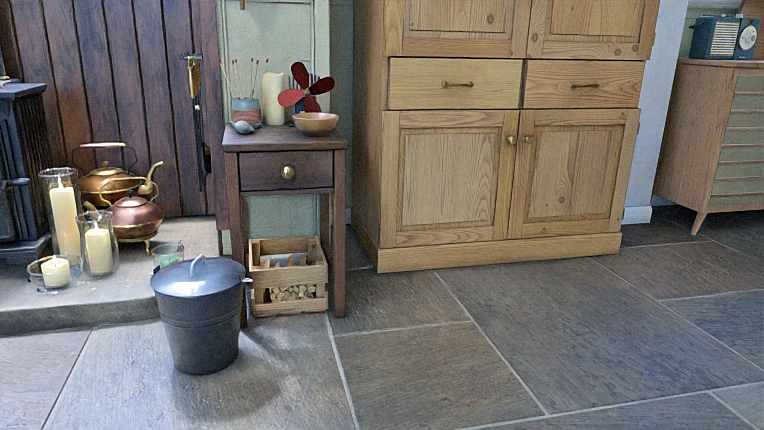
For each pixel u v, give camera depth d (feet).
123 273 5.350
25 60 6.051
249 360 4.373
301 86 4.963
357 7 6.396
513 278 5.992
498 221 6.204
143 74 6.382
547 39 5.677
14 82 5.857
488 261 6.319
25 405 3.789
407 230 5.986
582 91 5.940
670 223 7.948
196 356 4.082
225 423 3.662
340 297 4.985
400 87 5.438
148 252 5.795
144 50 6.305
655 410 3.896
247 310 5.160
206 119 6.711
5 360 4.296
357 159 6.884
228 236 5.748
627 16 5.799
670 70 7.306
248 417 3.724
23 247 5.021
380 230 5.870
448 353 4.539
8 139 4.920
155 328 4.809
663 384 4.196
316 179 4.583
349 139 7.238
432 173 5.829
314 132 4.559
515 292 5.662
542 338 4.801
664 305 5.483
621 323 5.089
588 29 5.738
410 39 5.311
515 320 5.098
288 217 5.883
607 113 6.102
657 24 7.043
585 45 5.777
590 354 4.574
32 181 5.188
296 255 5.946
